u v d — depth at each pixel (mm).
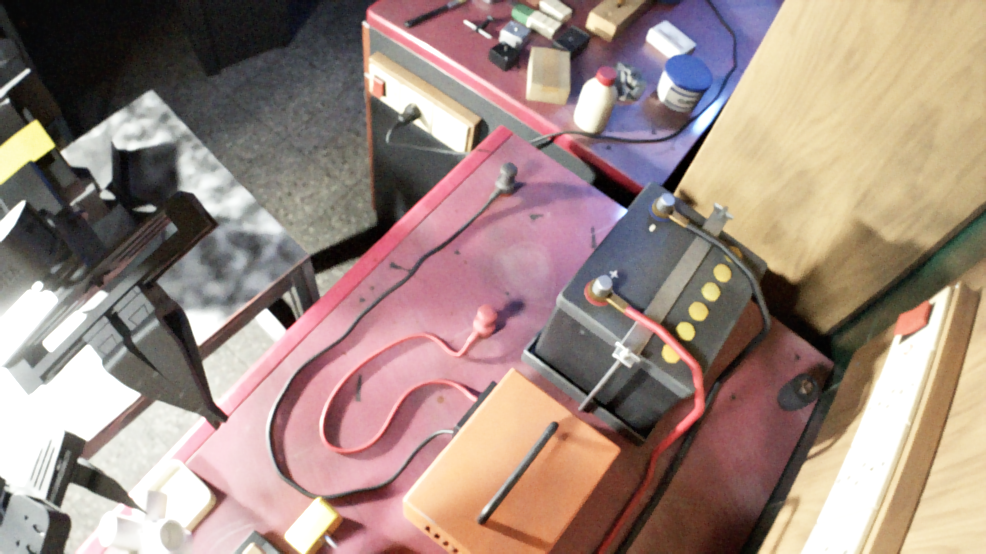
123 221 863
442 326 867
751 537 775
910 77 642
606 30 1224
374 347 842
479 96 1184
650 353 677
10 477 738
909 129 686
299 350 827
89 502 1442
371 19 1212
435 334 861
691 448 829
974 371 478
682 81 1116
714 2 1361
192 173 992
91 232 335
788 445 846
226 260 930
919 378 504
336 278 1819
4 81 511
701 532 778
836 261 908
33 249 235
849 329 951
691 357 662
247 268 929
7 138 305
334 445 777
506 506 648
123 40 2157
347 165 2000
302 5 2323
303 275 994
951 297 549
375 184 1713
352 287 877
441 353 849
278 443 768
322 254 1848
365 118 2094
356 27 2292
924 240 773
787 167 855
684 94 1130
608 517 776
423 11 1219
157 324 322
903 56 631
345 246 1869
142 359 327
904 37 614
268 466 754
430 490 646
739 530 784
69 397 803
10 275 230
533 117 1130
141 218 934
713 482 811
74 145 929
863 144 746
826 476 644
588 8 1284
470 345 860
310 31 2259
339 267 1836
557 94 1121
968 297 542
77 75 2059
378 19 1200
